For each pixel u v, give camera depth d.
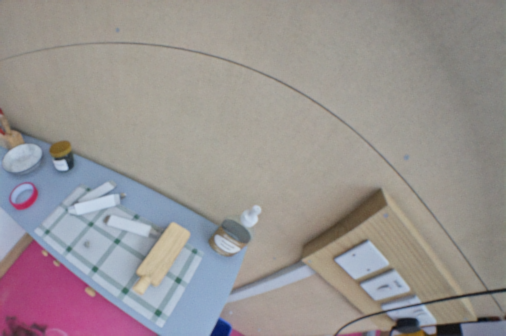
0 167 0.601
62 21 0.210
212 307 0.354
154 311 0.357
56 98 0.425
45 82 0.389
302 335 0.540
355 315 0.259
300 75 0.115
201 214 0.469
